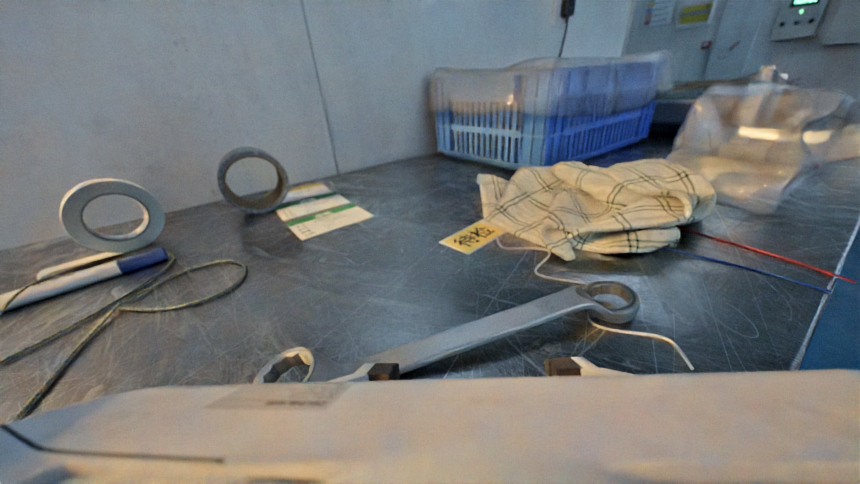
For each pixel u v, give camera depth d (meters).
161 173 0.508
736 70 4.246
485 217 0.402
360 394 0.074
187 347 0.238
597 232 0.335
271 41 0.531
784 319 0.223
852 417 0.052
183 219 0.489
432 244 0.359
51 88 0.412
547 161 0.552
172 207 0.533
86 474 0.053
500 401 0.066
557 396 0.066
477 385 0.075
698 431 0.050
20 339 0.260
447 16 0.700
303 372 0.210
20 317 0.287
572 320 0.236
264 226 0.441
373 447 0.052
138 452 0.055
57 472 0.052
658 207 0.318
